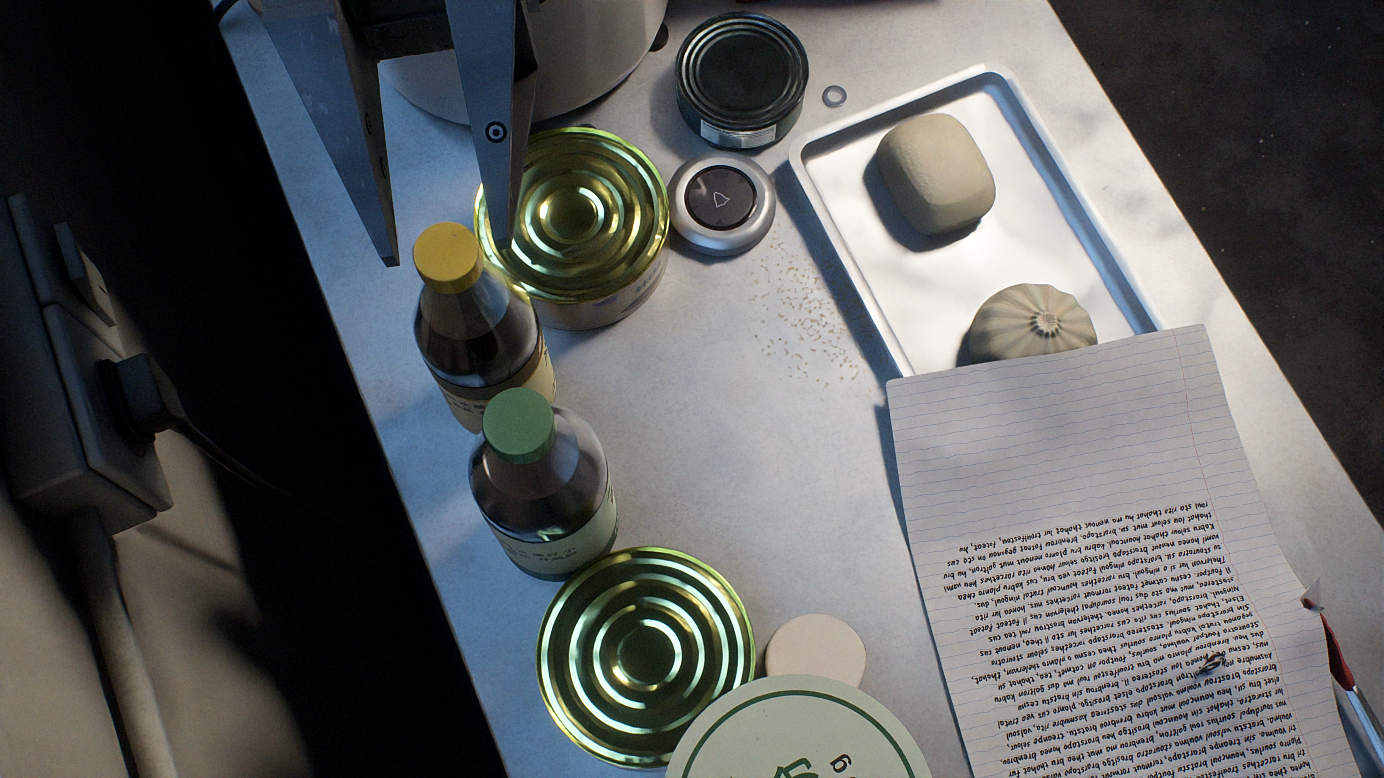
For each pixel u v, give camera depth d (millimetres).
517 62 512
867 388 811
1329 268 1712
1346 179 1755
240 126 1784
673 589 726
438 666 1546
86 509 616
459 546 779
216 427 1045
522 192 807
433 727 1495
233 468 755
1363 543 778
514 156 511
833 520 783
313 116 471
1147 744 738
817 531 781
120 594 606
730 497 788
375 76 519
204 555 853
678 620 721
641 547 731
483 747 1516
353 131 475
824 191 851
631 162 813
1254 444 799
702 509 786
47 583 581
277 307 1670
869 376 813
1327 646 743
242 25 898
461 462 796
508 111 476
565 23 767
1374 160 1764
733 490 790
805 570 774
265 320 1535
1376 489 1615
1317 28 1832
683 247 842
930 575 771
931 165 807
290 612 1030
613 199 806
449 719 1526
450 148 866
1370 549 777
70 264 633
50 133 915
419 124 872
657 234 797
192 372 1042
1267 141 1774
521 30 490
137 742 579
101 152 1049
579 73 819
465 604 767
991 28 896
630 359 817
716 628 720
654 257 789
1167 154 1768
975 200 813
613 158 815
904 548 778
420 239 617
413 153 865
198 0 1851
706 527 782
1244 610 750
